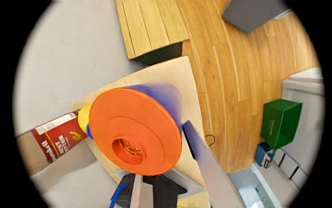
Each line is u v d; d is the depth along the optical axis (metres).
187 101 0.134
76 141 0.129
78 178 0.155
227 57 0.821
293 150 0.617
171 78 0.127
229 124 1.034
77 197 0.125
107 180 0.240
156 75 0.128
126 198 0.114
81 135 0.141
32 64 0.089
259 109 0.918
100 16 0.320
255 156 1.101
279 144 0.724
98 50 0.325
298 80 0.544
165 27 0.448
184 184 0.181
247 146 1.094
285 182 0.579
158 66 0.124
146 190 0.052
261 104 0.896
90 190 0.169
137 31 0.469
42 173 0.079
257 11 0.369
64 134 0.105
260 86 0.839
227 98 0.949
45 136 0.074
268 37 0.639
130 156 0.051
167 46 0.522
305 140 0.459
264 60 0.740
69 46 0.189
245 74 0.837
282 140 0.738
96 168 0.222
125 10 0.425
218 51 0.818
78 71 0.231
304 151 0.451
